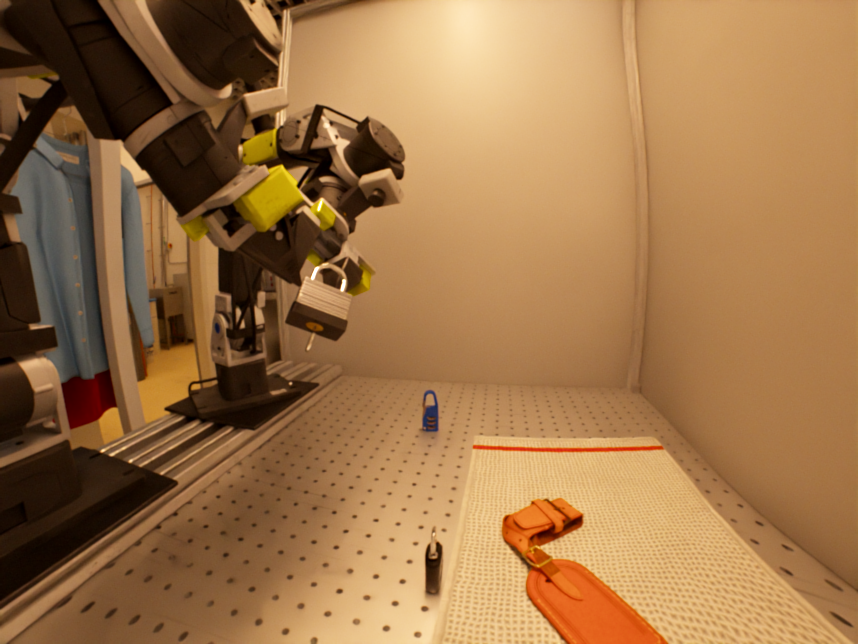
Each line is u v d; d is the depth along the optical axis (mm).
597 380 734
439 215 754
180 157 168
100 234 818
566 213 697
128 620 215
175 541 289
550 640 203
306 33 747
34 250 756
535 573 263
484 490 403
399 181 761
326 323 282
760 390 314
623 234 677
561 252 712
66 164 845
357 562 293
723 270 391
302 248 298
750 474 317
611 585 243
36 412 240
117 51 140
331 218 337
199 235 223
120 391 890
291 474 437
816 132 259
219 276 525
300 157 409
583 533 313
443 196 746
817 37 269
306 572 275
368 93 742
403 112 734
